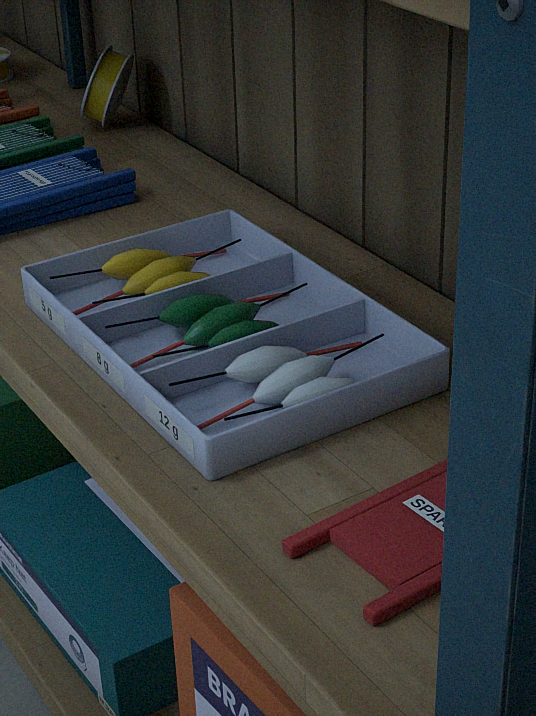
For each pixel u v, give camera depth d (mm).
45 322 895
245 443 730
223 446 722
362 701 580
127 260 926
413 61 884
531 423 394
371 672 595
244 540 683
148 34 1220
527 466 402
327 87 985
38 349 867
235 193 1089
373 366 829
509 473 405
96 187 1053
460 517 437
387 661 601
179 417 737
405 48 887
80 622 1014
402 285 933
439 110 875
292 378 781
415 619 626
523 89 348
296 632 620
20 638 1101
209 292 896
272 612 633
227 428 771
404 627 621
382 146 945
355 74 948
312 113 1014
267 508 706
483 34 355
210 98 1151
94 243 1011
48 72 1394
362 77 941
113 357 800
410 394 789
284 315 892
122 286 938
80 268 935
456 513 438
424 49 870
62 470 1195
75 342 853
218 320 847
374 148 955
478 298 392
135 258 928
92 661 1014
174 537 690
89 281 943
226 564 666
